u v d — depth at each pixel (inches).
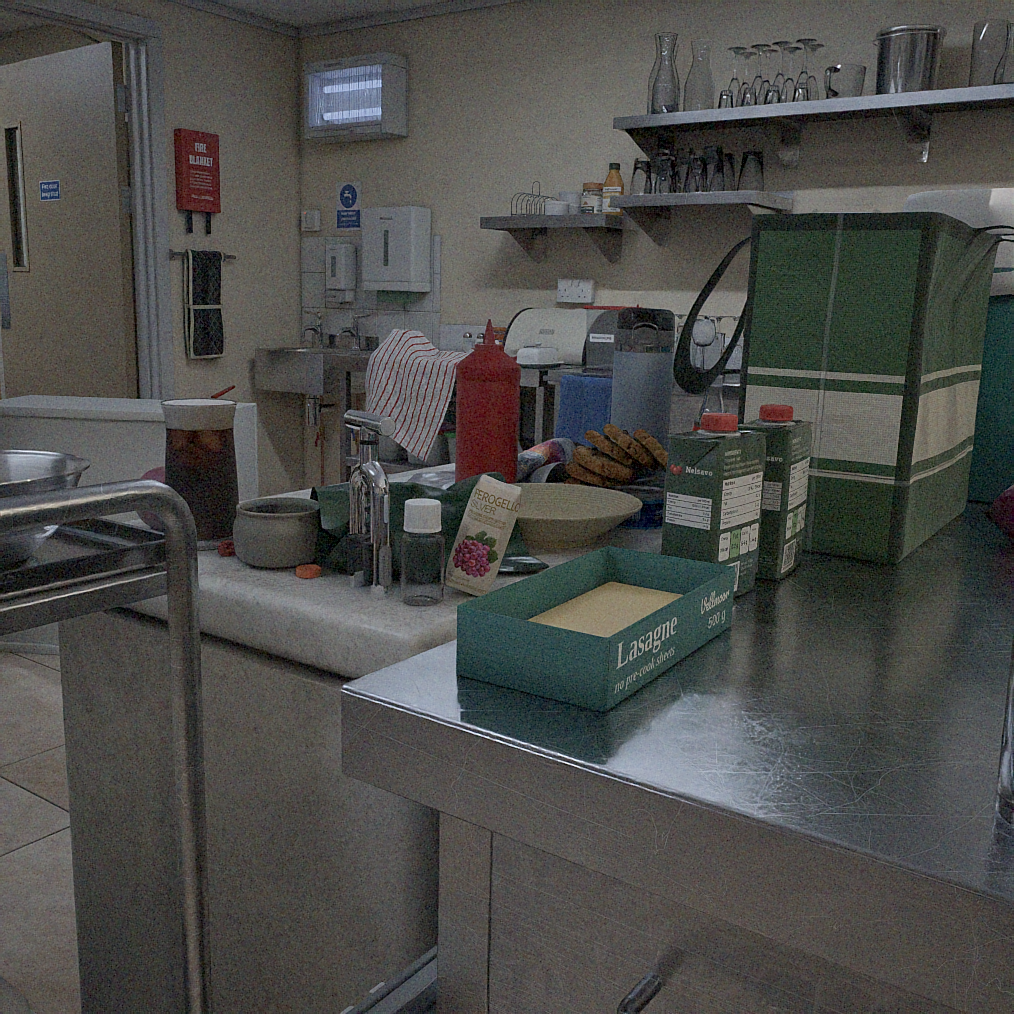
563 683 22.43
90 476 122.76
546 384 130.08
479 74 155.92
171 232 160.62
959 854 16.69
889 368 34.44
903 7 120.97
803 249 35.51
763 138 132.64
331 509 39.80
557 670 22.46
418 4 158.46
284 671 36.98
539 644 22.61
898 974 16.69
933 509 38.87
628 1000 19.61
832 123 127.47
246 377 176.47
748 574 31.28
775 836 17.60
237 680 38.52
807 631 27.92
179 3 155.88
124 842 44.58
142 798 43.29
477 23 154.81
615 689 22.29
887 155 124.34
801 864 17.39
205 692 39.75
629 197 131.62
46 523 29.10
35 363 180.48
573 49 146.30
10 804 90.13
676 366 42.75
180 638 33.48
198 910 35.48
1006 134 116.76
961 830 17.46
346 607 35.62
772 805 18.15
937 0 118.81
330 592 37.35
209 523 42.57
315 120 171.35
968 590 32.45
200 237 165.08
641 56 140.58
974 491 47.51
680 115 126.13
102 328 165.98
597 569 29.47
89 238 164.72
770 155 132.44
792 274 35.88
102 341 166.50
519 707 22.20
